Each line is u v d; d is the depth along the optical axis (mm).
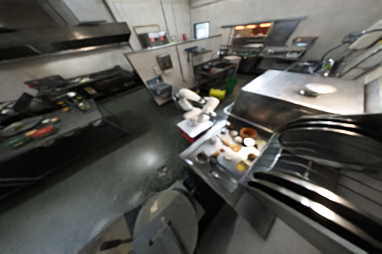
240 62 3855
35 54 2419
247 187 354
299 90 697
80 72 3242
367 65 1028
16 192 1542
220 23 3767
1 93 2562
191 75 2918
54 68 2853
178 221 615
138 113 2778
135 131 2269
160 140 2012
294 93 677
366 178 364
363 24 2105
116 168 1670
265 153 514
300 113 633
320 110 555
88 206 1322
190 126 1414
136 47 3675
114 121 2321
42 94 2595
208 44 2584
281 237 432
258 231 513
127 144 2018
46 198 1440
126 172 1604
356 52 1693
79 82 3061
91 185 1511
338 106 547
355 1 1999
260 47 3266
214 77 3042
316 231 194
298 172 462
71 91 2901
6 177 1345
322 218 244
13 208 1388
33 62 2575
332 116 395
